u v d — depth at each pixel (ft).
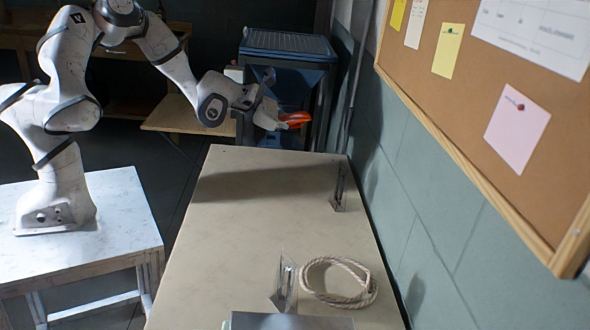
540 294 1.528
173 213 7.886
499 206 1.747
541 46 1.569
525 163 1.614
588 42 1.331
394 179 3.353
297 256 3.272
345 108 5.696
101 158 9.559
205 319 2.611
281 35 6.705
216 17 10.648
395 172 3.341
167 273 2.944
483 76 1.995
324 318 2.539
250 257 3.200
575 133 1.365
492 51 1.928
